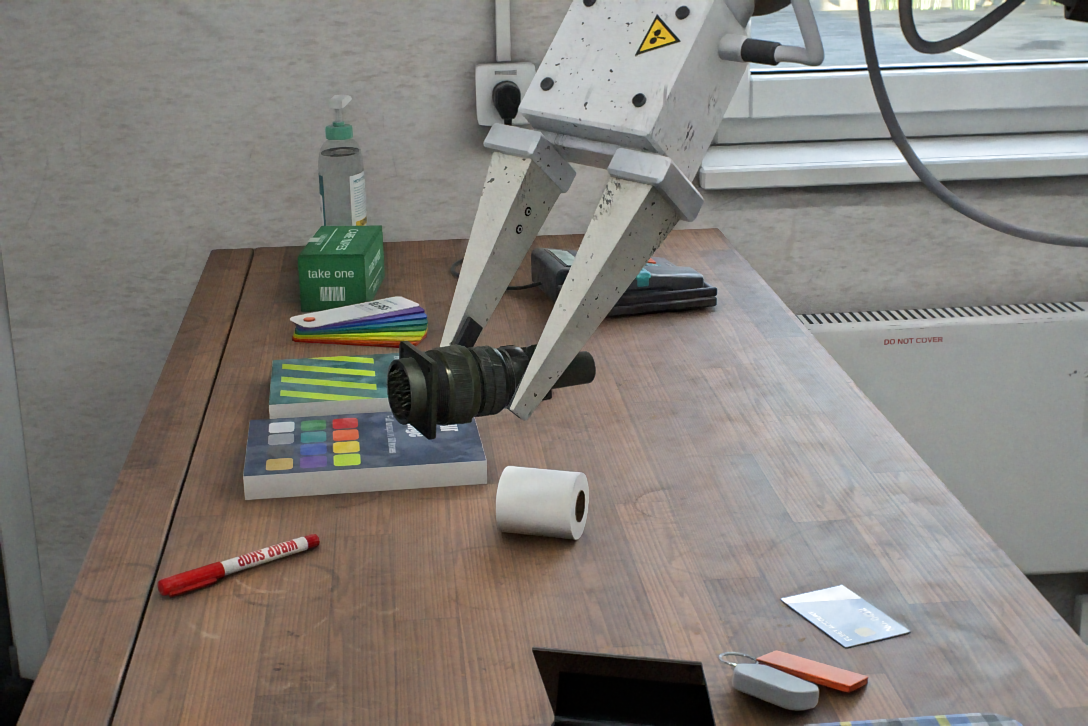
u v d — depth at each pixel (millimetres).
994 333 2433
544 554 1313
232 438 1587
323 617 1215
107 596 1257
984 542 1317
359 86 2338
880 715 1063
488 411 671
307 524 1382
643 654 1149
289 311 2015
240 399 1698
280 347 1871
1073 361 2457
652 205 670
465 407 660
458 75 2346
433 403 651
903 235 2477
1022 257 2505
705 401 1660
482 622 1202
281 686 1117
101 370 2425
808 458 1502
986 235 2489
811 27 663
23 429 2441
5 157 2322
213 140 2342
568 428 1593
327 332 1886
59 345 2408
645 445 1544
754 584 1252
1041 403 2473
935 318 2428
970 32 845
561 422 1610
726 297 2032
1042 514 2527
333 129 2167
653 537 1341
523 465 1501
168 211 2365
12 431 2440
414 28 2321
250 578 1283
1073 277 2522
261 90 2327
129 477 1494
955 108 2571
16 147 2319
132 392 2439
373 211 2393
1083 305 2474
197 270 2395
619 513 1390
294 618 1215
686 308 1971
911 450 1516
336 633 1190
